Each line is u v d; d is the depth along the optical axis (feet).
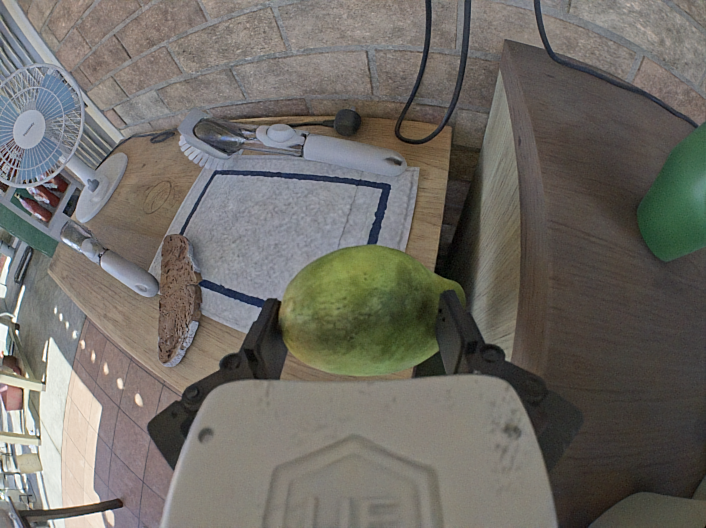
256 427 0.203
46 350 4.219
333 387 0.241
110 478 2.722
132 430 3.122
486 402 0.205
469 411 0.200
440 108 1.164
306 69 1.150
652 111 0.452
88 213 1.465
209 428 0.204
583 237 0.366
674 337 0.242
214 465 0.168
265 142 1.024
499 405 0.199
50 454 2.927
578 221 0.379
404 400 0.220
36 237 4.499
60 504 2.255
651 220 0.297
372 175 1.103
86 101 1.516
